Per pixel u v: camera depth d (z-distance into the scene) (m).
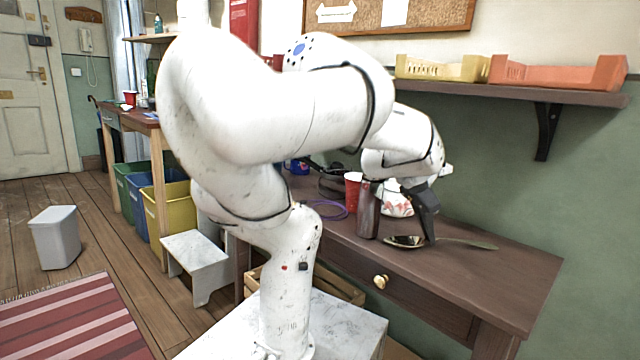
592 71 0.671
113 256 1.981
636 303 0.697
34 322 1.438
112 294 1.647
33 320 1.448
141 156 3.670
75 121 3.304
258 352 0.564
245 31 1.472
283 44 1.377
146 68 2.578
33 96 3.025
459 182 0.930
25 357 1.267
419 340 1.128
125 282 1.753
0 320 1.435
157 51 2.404
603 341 0.750
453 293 0.602
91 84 3.316
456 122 0.907
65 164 3.343
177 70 0.286
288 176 1.226
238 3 1.474
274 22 1.395
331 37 0.332
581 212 0.738
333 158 1.278
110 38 3.196
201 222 1.862
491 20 0.803
